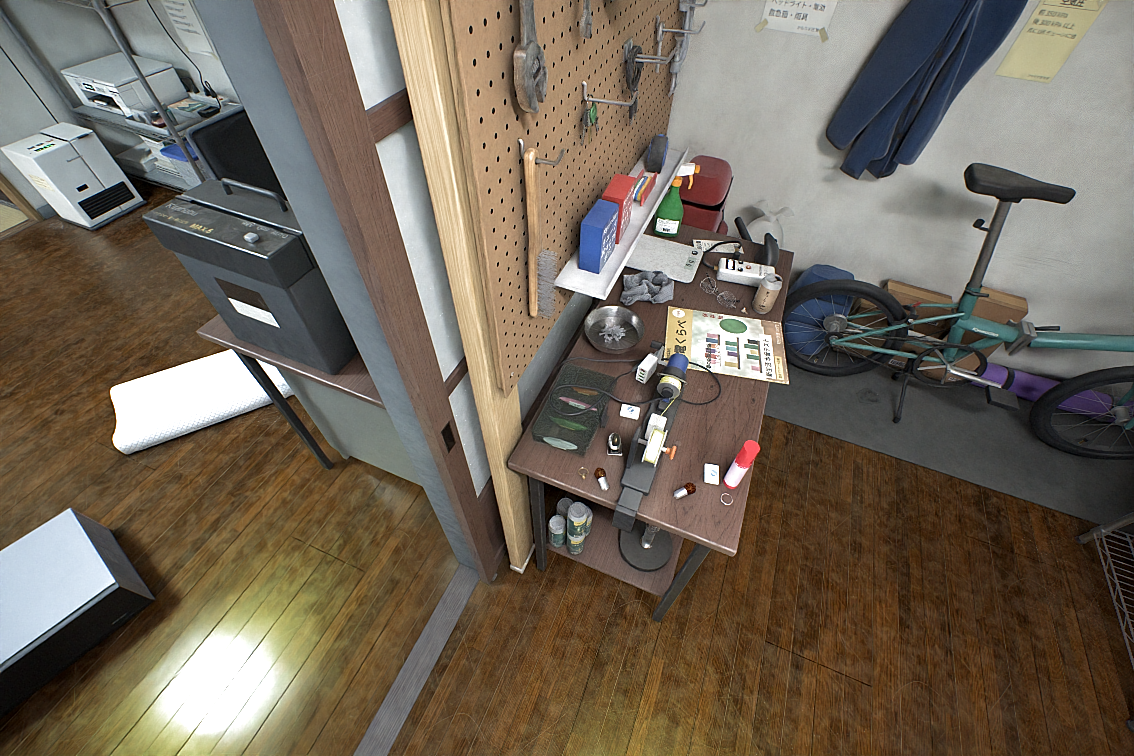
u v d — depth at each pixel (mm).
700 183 1656
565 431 1022
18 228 2570
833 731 1292
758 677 1366
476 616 1441
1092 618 1501
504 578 1513
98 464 1712
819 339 2030
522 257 683
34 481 1663
